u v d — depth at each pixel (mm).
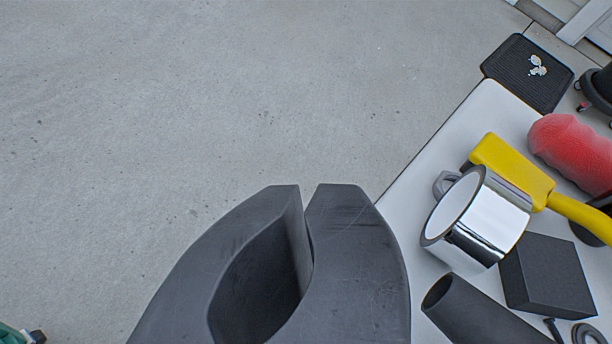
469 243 333
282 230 128
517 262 393
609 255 476
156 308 95
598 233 420
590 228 423
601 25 2463
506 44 2216
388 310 85
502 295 400
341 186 141
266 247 122
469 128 531
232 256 107
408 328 82
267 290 128
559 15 2406
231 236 116
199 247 113
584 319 413
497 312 287
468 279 398
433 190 448
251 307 119
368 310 85
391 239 106
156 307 95
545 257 402
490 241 327
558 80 2154
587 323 408
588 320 414
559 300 378
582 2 2302
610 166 480
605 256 473
